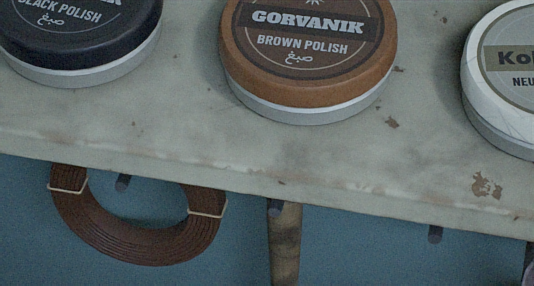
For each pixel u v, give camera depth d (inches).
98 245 38.37
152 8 27.36
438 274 41.15
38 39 26.84
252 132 26.70
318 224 40.61
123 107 27.20
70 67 26.88
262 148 26.43
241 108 27.11
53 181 37.20
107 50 26.82
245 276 43.63
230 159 26.27
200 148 26.47
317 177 25.95
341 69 26.12
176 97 27.34
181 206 41.50
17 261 46.07
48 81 27.42
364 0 27.32
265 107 26.62
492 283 40.87
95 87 27.57
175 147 26.50
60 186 37.24
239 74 26.39
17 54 27.10
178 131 26.76
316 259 42.01
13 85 27.66
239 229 41.73
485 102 25.59
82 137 26.72
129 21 27.09
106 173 41.08
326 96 25.97
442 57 27.86
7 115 27.14
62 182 37.14
